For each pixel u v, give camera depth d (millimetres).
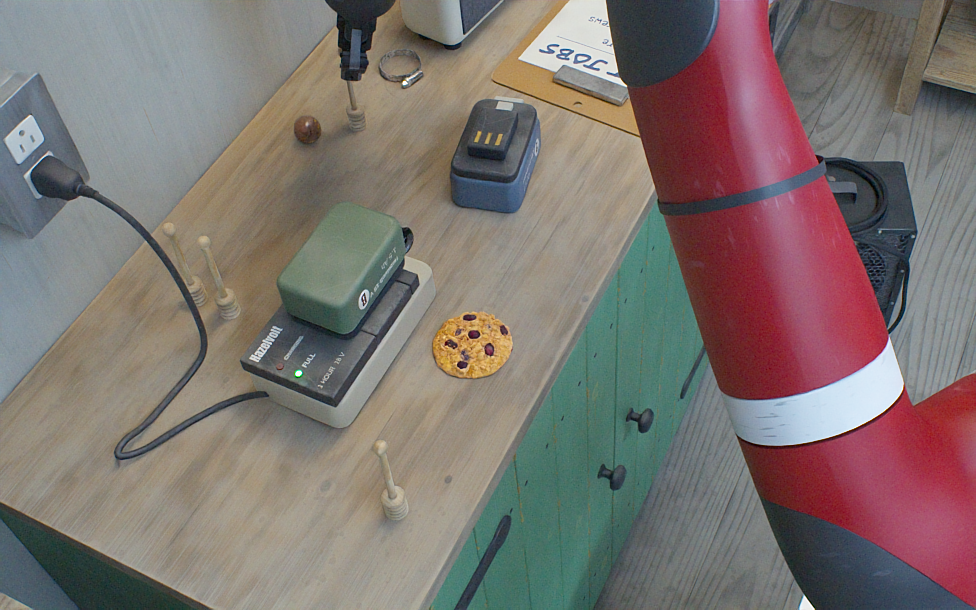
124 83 1098
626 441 1549
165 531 982
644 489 1815
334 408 1000
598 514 1535
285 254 1170
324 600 932
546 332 1084
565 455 1254
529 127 1180
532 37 1351
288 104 1314
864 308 658
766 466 689
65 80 1027
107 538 982
